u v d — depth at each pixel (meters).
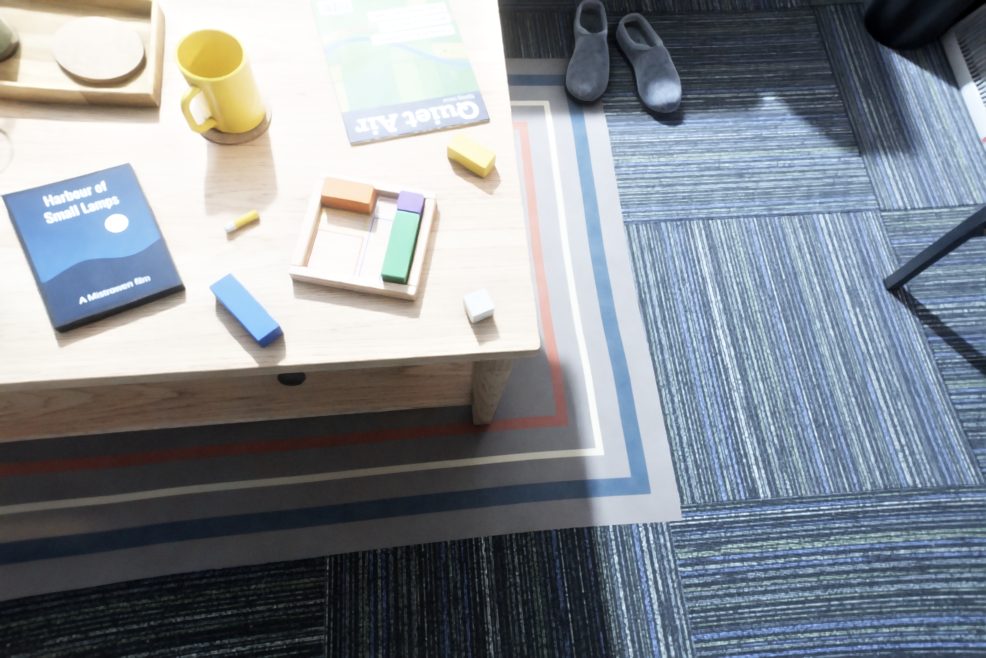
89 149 0.886
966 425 1.355
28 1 0.954
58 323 0.779
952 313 1.452
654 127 1.580
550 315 1.366
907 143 1.622
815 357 1.384
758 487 1.268
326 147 0.922
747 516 1.245
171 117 0.917
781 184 1.547
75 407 1.085
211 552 1.140
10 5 0.948
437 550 1.173
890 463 1.311
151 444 1.199
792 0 1.773
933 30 1.682
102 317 0.797
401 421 1.253
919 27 1.669
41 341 0.784
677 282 1.425
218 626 1.102
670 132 1.579
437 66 0.987
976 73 1.666
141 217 0.839
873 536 1.253
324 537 1.164
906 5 1.642
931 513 1.280
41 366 0.774
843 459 1.305
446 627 1.128
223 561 1.137
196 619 1.103
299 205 0.883
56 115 0.900
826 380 1.367
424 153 0.933
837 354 1.392
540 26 1.669
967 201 1.569
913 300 1.458
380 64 0.979
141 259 0.818
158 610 1.104
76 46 0.924
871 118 1.644
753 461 1.287
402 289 0.828
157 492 1.170
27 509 1.146
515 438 1.260
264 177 0.895
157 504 1.162
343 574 1.146
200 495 1.173
